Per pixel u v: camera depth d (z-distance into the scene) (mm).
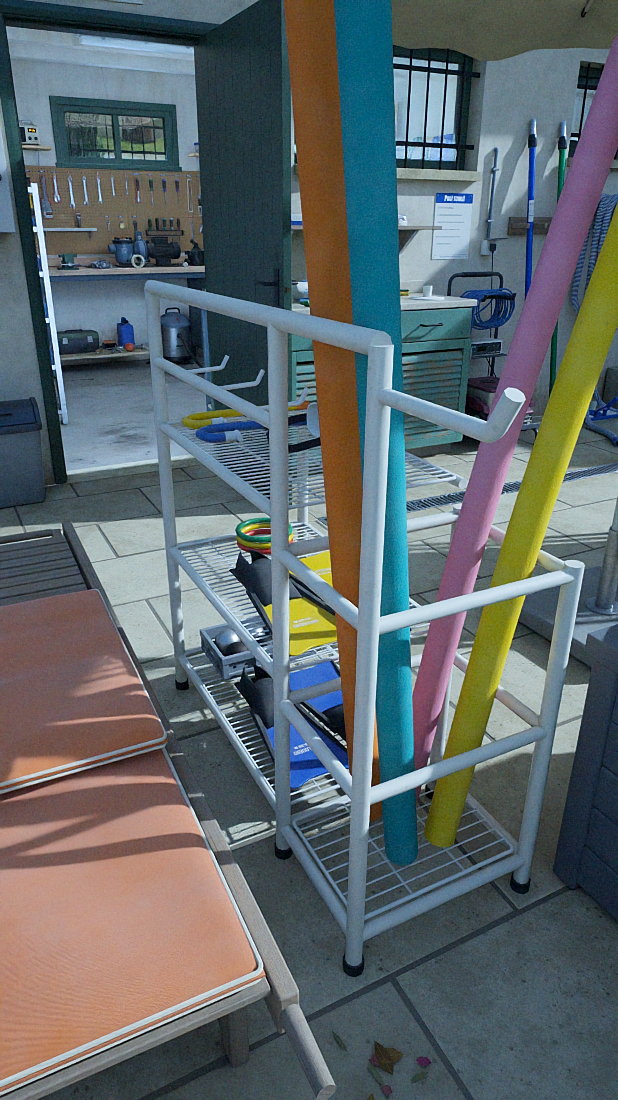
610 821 1374
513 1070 1181
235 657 1953
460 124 4160
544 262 1210
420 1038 1228
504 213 4470
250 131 3074
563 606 1227
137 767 1316
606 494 3708
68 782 1275
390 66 827
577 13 2814
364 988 1309
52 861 1128
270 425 1194
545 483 1192
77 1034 886
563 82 4324
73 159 6458
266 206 3068
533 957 1364
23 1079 854
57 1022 894
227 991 953
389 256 909
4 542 2415
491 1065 1188
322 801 1730
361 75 820
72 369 6862
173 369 1629
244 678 1908
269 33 2780
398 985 1314
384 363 883
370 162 857
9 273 3378
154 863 1121
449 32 2588
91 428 4881
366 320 943
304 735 1321
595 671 1324
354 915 1267
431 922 1431
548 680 1294
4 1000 919
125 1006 915
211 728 1983
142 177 6734
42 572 2157
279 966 1012
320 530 3263
